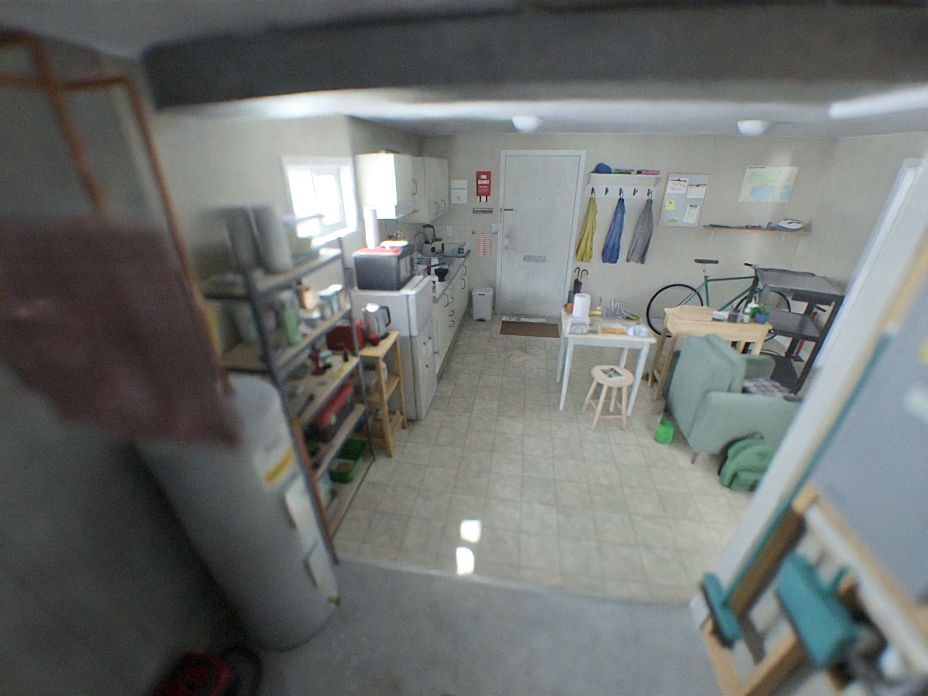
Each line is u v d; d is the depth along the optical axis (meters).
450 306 3.980
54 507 1.008
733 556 1.460
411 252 2.797
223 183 1.550
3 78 0.773
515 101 1.168
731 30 0.805
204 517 1.170
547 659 1.577
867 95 0.895
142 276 0.420
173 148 1.300
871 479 0.793
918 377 0.707
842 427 0.883
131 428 0.605
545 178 4.384
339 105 1.184
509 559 2.014
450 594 1.846
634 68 0.874
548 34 0.872
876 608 0.839
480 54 0.916
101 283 0.444
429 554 2.047
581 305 2.980
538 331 4.777
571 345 2.945
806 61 0.804
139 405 0.531
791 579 1.070
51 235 0.417
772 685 1.243
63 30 0.876
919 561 0.673
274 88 1.031
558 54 0.888
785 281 3.122
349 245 2.788
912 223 0.836
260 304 1.374
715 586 1.475
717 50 0.827
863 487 0.811
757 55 0.817
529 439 2.915
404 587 1.879
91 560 1.114
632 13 0.824
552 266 4.866
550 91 1.008
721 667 1.488
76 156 0.775
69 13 0.789
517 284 5.060
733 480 2.362
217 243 1.551
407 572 1.952
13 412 0.904
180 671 1.357
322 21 0.940
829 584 0.952
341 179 2.692
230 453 1.110
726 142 3.881
